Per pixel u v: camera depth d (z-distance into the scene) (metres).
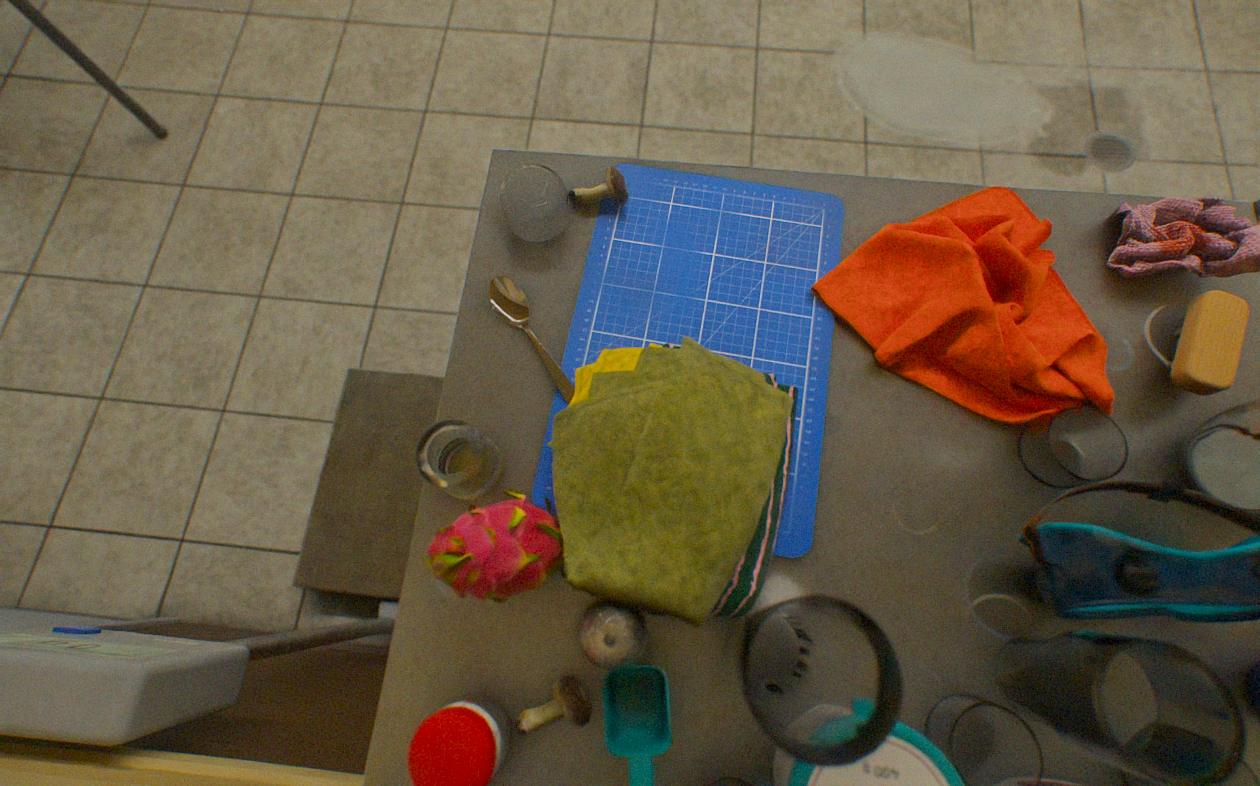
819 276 0.554
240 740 0.618
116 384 1.485
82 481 1.413
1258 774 0.432
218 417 1.454
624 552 0.410
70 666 0.498
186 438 1.440
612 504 0.435
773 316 0.542
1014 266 0.497
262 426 1.445
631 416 0.434
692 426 0.419
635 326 0.542
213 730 0.641
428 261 1.572
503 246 0.574
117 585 1.340
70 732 0.483
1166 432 0.507
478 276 0.565
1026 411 0.510
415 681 0.460
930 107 1.688
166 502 1.394
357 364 1.489
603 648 0.384
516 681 0.459
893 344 0.515
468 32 1.806
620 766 0.440
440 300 1.537
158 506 1.391
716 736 0.445
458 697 0.451
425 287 1.549
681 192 0.584
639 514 0.414
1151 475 0.497
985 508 0.491
